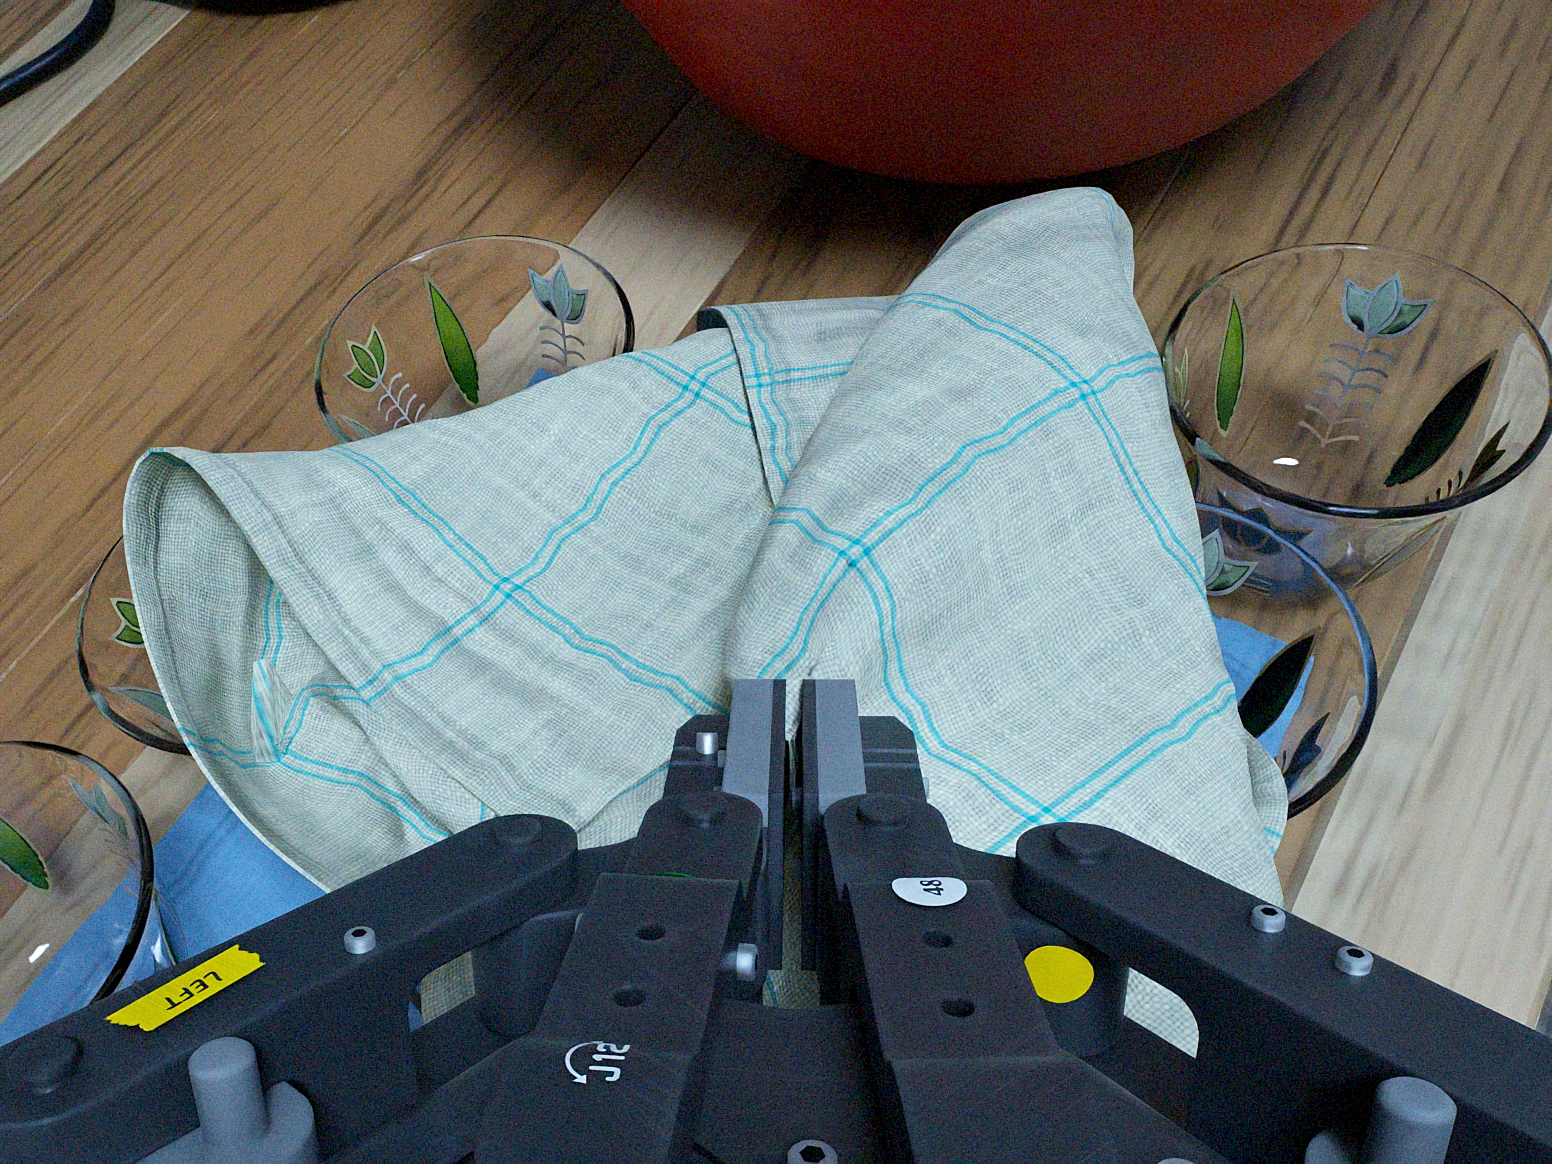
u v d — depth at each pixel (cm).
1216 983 11.0
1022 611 19.5
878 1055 9.5
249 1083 10.3
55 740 30.2
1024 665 19.5
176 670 20.8
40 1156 9.8
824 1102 9.7
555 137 38.1
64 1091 10.0
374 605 22.4
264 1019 10.8
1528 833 24.7
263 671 23.3
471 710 22.0
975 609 19.1
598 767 21.0
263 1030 10.8
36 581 32.6
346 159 38.9
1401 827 25.1
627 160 37.2
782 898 14.8
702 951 10.5
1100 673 19.7
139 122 41.1
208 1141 10.4
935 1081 8.6
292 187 38.6
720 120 37.5
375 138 39.2
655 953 10.5
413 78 40.3
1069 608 19.8
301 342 35.4
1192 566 20.5
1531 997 23.3
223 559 22.9
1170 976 11.4
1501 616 26.9
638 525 23.9
